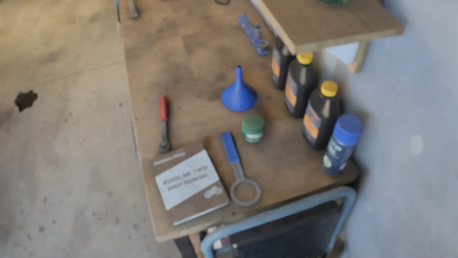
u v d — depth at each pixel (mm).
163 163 912
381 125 780
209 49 1256
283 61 1020
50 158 1970
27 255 1545
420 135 646
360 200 967
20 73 2491
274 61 1079
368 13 594
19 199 1767
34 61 2584
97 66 2522
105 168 1941
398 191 765
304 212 793
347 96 904
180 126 1022
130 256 1609
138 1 1487
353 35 547
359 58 761
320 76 1030
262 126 946
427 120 615
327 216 792
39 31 2875
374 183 870
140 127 1017
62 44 2720
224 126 1024
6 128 2114
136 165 1962
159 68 1187
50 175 1891
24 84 2404
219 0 1483
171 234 809
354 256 1085
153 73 1170
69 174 1903
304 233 815
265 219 747
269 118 1046
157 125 1023
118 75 2454
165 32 1325
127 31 1334
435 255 651
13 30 2929
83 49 2664
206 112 1058
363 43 724
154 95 1103
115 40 2732
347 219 1083
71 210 1753
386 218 842
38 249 1580
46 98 2303
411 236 740
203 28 1342
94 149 2026
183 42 1283
